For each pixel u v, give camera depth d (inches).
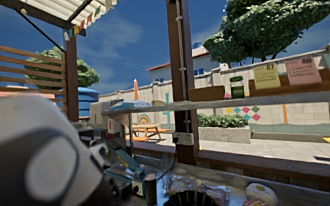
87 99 124.30
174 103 34.60
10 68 59.30
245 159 29.09
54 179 4.63
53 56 272.90
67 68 77.56
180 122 35.72
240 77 23.36
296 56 152.09
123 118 40.45
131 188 27.16
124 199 25.20
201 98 23.59
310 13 164.47
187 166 32.19
